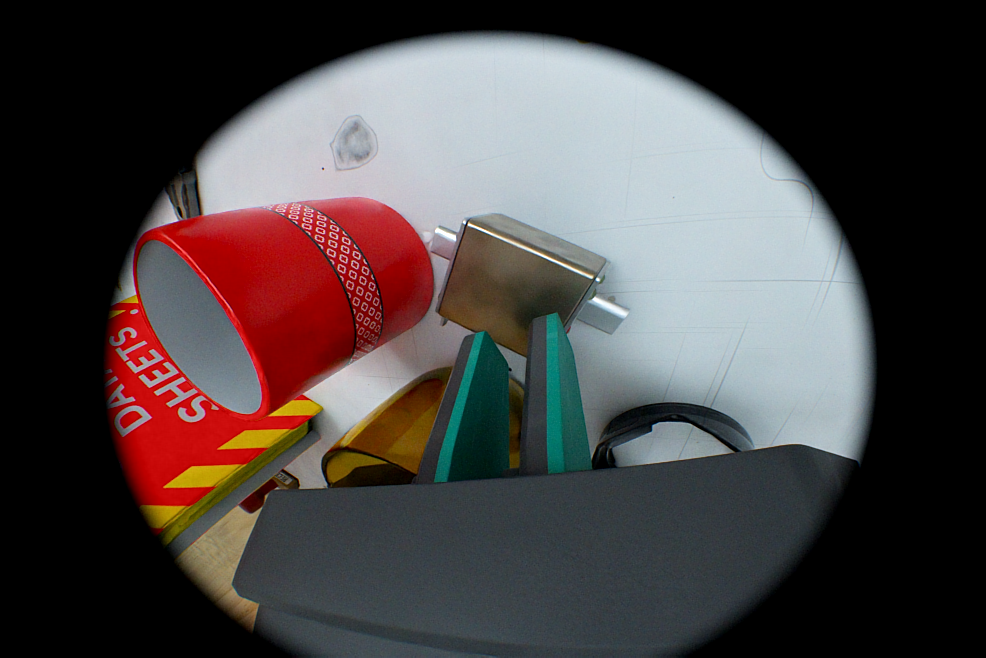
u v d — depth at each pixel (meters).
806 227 0.091
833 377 0.111
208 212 0.198
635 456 0.172
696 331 0.125
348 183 0.147
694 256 0.111
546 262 0.105
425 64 0.105
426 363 0.194
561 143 0.107
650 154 0.099
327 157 0.143
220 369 0.132
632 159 0.102
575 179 0.112
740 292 0.111
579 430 0.080
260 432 0.234
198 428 0.217
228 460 0.209
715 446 0.149
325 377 0.124
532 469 0.058
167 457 0.192
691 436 0.152
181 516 0.184
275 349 0.091
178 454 0.197
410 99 0.116
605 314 0.120
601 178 0.109
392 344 0.197
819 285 0.098
